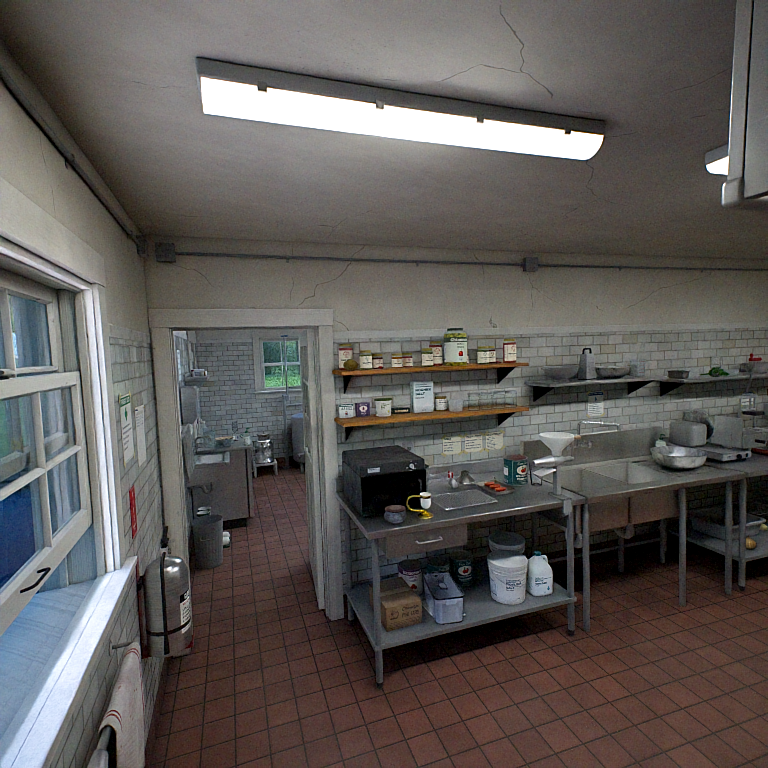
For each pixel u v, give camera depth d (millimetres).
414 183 1987
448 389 3392
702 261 4107
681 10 1023
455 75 1217
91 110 1342
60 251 1235
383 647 2530
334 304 3078
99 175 1811
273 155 1664
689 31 1093
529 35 1076
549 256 3598
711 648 2820
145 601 2018
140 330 2447
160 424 2767
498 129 1384
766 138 564
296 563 4069
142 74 1178
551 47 1122
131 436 2062
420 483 2668
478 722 2310
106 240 1844
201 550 4007
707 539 3736
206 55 1109
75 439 1547
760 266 4337
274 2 950
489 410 3207
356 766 2095
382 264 3167
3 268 1184
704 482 3166
